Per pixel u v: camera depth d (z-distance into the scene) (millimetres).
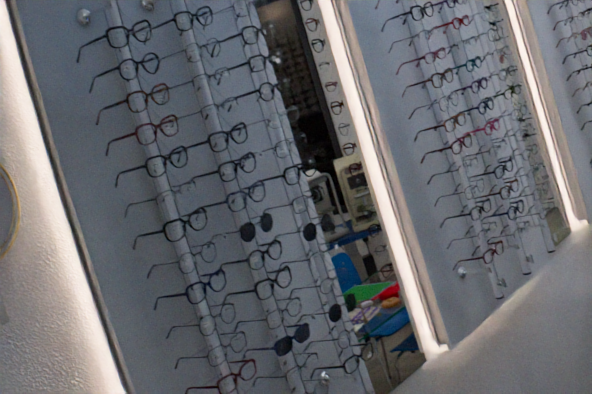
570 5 4348
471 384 3384
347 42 3240
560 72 4364
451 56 3644
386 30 3341
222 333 2406
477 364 3445
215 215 2494
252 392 2434
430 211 3295
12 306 2020
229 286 2470
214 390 2332
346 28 3235
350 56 3232
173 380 2236
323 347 2699
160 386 2199
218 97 2611
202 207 2264
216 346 2216
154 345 2219
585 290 4256
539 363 3793
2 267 2025
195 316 2348
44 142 2172
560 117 4259
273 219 2669
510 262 3636
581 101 4472
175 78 2497
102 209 2200
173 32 2530
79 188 2160
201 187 2479
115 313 2152
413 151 3300
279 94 2818
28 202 2127
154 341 2223
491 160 3467
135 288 2219
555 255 4109
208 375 2330
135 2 2443
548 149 4283
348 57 3272
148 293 2247
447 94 3560
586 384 4063
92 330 2180
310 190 2671
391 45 3344
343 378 2622
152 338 2220
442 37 3625
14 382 1970
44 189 2173
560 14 4506
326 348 2708
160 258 2306
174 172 2415
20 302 2040
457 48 3470
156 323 2242
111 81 2318
